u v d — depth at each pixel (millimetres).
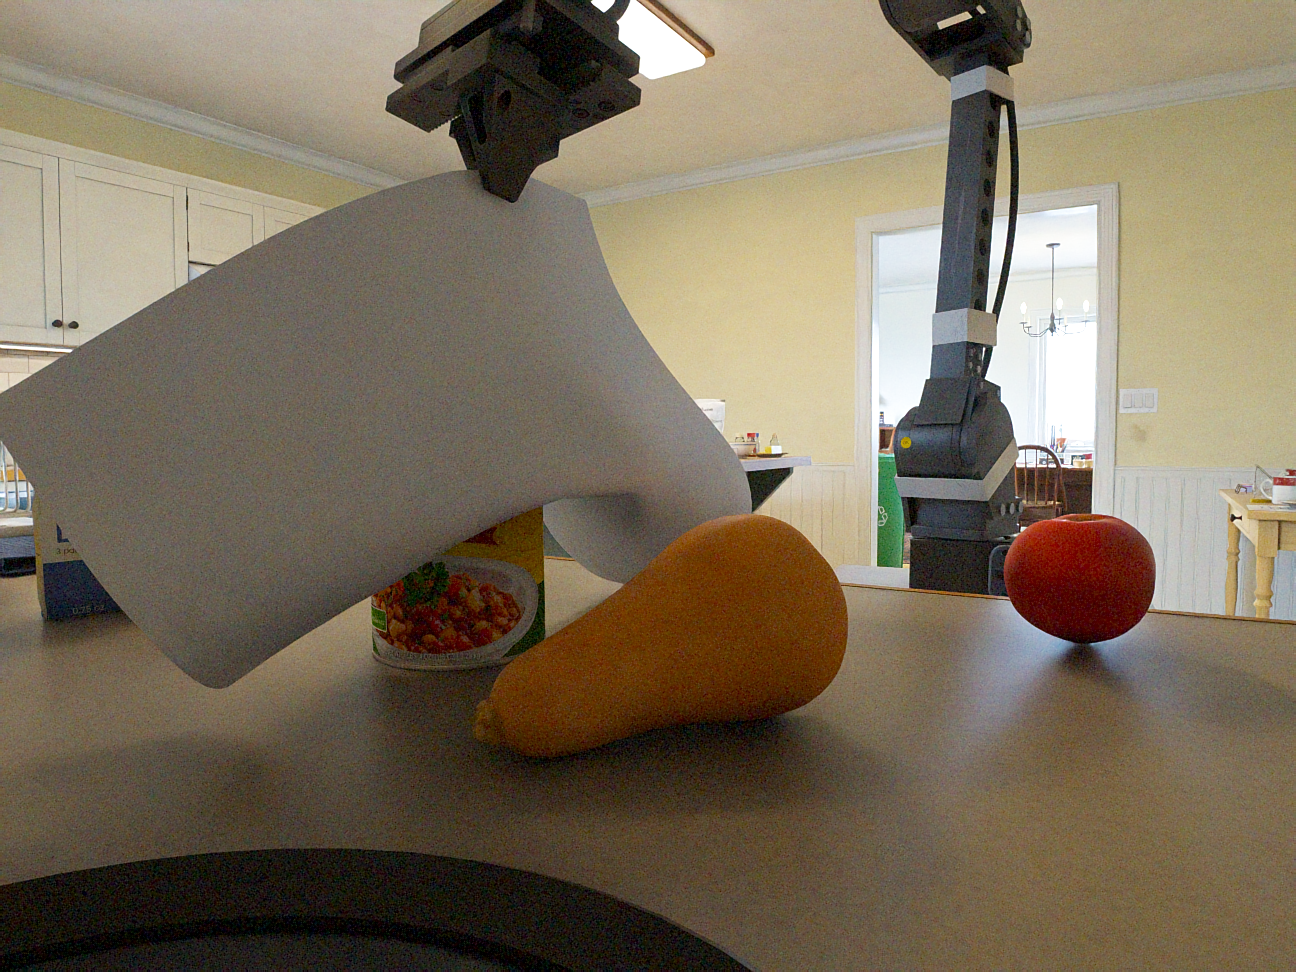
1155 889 160
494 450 274
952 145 712
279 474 253
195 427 260
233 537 242
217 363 275
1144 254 3693
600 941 117
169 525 242
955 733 250
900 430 702
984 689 292
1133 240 3713
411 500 258
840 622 248
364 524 252
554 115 364
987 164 718
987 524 686
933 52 721
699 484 363
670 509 345
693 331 4978
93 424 259
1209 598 3639
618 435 310
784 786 214
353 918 128
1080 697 281
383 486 258
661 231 5052
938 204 4169
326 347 285
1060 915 152
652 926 116
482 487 267
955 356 690
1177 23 3000
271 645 251
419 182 345
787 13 2994
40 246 3067
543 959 118
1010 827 188
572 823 194
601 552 421
